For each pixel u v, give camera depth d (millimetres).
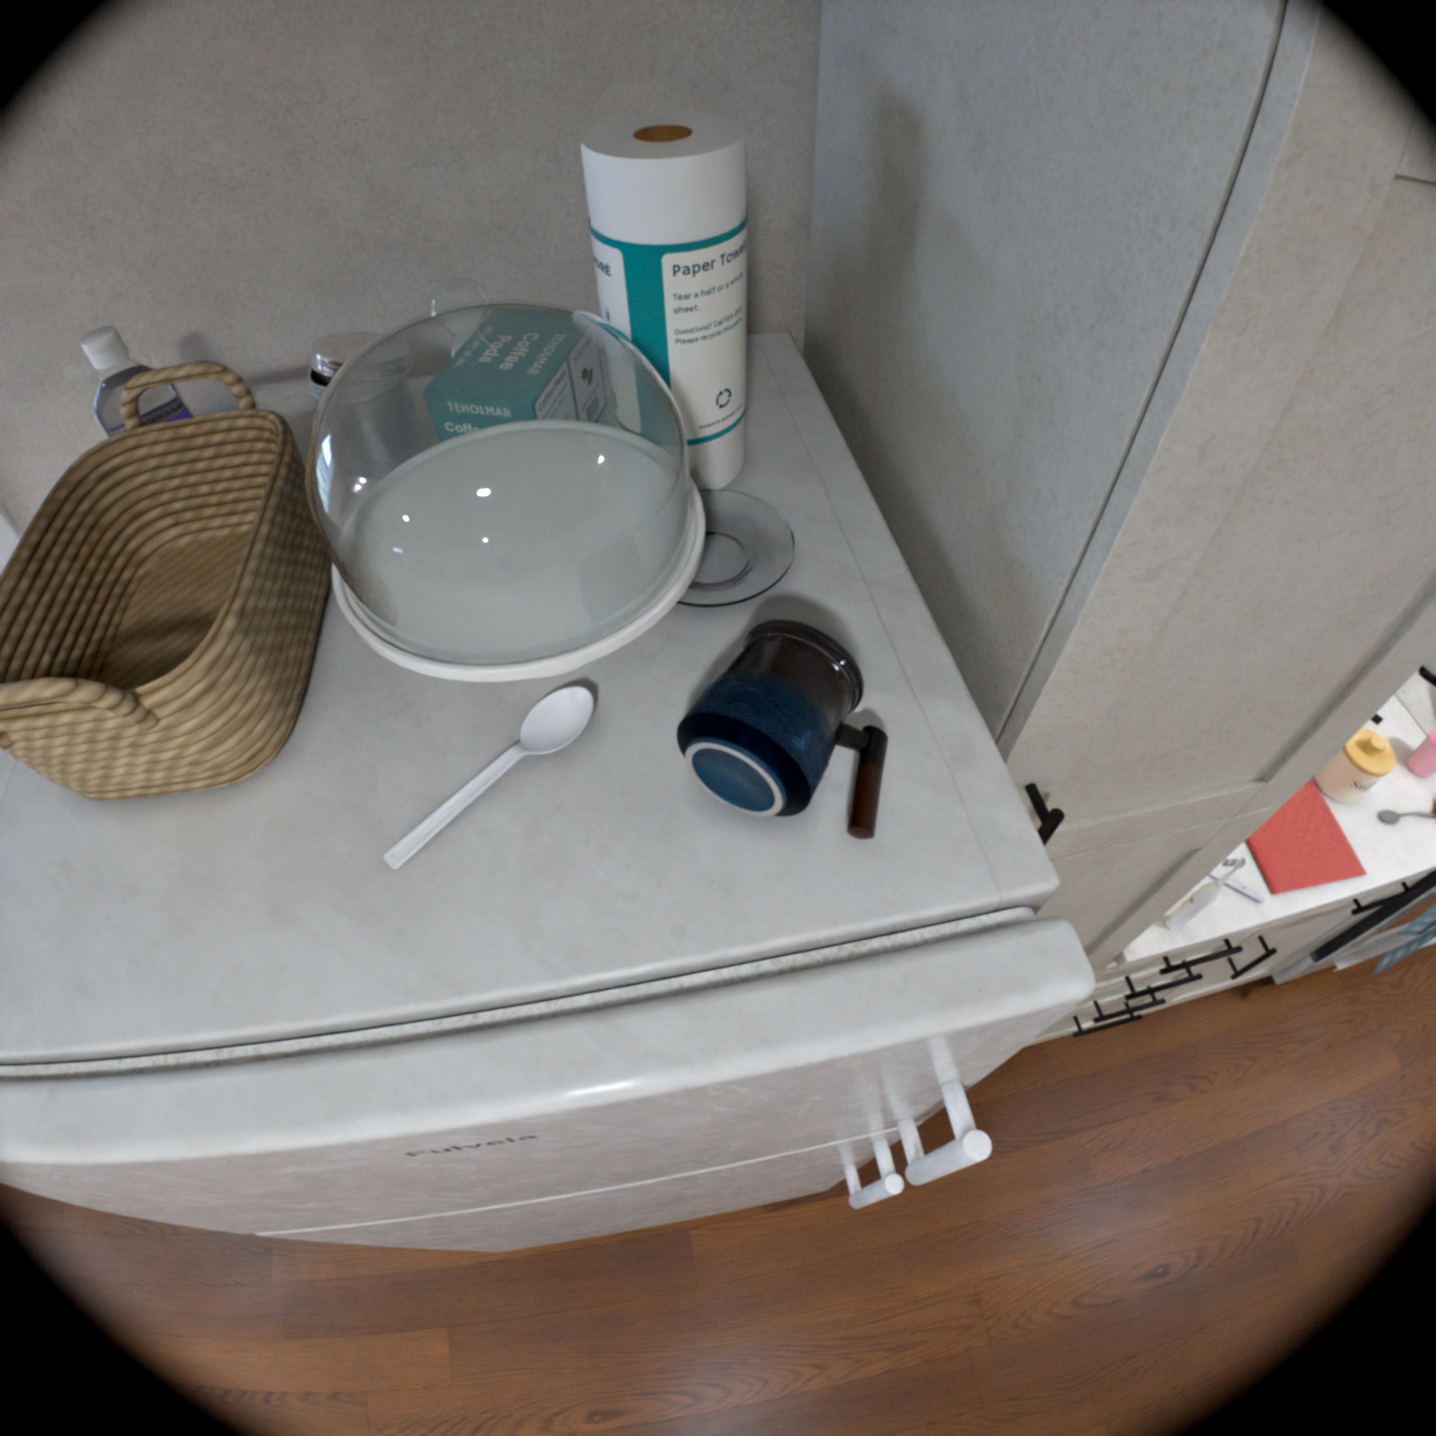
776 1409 1476
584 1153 544
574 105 725
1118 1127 1805
